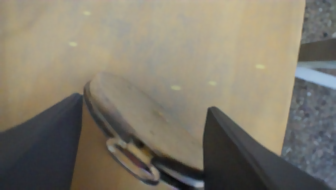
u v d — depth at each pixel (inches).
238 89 4.89
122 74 4.98
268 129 4.92
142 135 2.83
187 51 4.87
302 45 19.21
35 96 5.12
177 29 4.85
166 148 3.00
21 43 5.04
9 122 5.21
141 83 4.98
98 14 4.90
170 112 5.00
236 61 4.84
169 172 2.92
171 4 4.81
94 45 4.96
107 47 4.95
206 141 3.33
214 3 4.76
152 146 2.83
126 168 2.28
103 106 3.00
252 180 2.02
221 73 4.88
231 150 2.49
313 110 38.20
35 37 5.01
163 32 4.86
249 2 4.73
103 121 2.91
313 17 36.94
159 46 4.89
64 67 5.03
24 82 5.11
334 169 38.86
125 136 2.85
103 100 3.03
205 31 4.82
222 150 2.72
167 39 4.87
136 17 4.87
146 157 2.67
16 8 4.97
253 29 4.77
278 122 4.90
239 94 4.89
